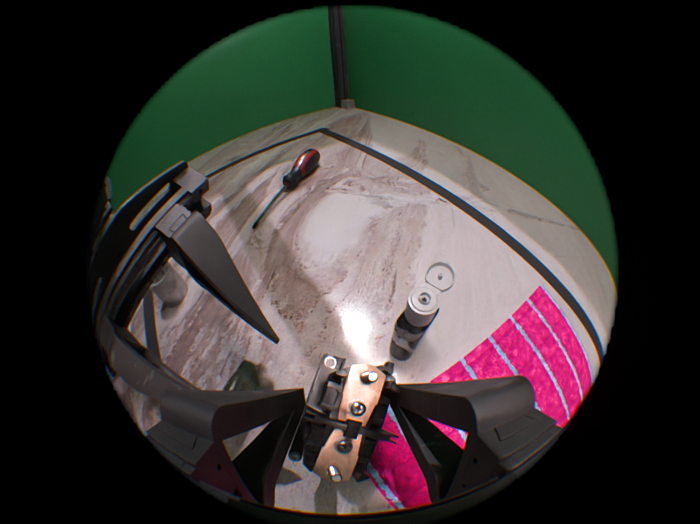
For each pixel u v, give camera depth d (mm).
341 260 290
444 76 406
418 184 390
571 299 227
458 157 467
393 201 359
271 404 71
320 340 229
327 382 101
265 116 666
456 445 63
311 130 604
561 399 145
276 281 276
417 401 72
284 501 121
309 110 744
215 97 500
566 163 277
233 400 53
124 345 60
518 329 212
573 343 184
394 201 359
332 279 274
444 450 62
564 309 221
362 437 88
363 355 217
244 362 214
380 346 222
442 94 453
